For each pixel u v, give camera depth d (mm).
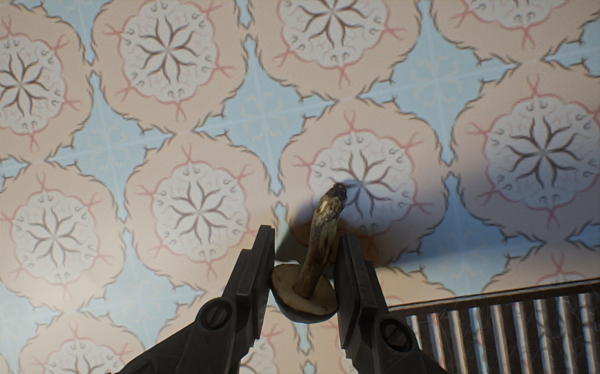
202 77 118
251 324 74
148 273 125
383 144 113
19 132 127
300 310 85
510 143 109
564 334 112
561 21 105
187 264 123
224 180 120
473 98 109
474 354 112
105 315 128
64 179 126
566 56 106
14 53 125
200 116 119
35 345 132
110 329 129
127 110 122
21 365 134
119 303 127
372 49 111
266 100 116
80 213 126
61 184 126
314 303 94
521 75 107
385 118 113
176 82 119
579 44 105
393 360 56
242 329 66
